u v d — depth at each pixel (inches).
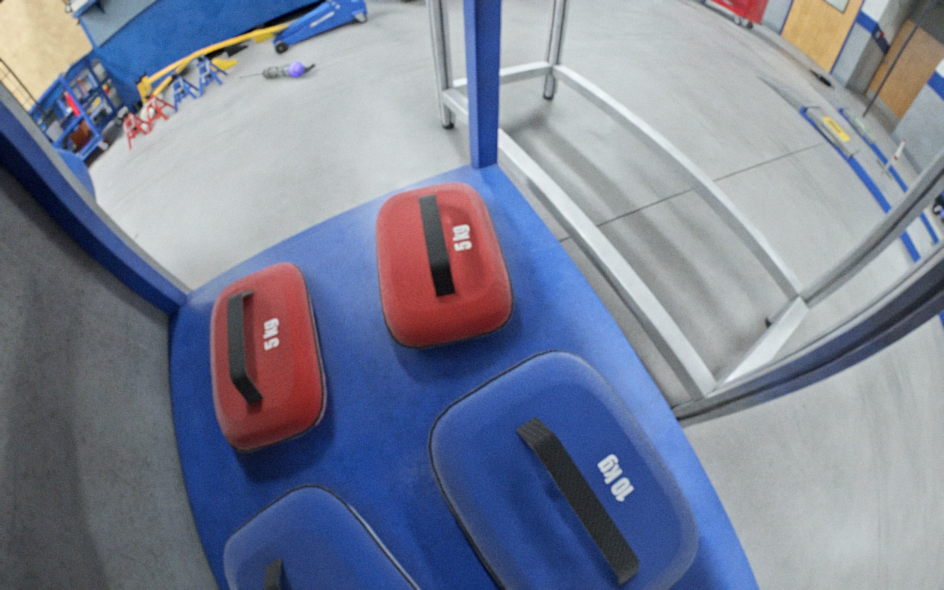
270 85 46.43
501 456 12.27
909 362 22.39
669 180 33.17
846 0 44.40
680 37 58.58
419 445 14.70
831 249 30.04
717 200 25.18
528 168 25.68
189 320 17.43
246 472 13.74
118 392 10.79
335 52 50.50
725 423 22.02
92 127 40.21
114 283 12.52
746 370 18.33
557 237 29.38
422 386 15.90
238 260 28.94
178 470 13.27
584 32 53.25
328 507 11.72
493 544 10.94
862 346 7.29
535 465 12.10
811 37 82.70
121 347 12.09
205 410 15.00
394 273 16.31
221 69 51.33
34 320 5.29
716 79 48.06
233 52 60.00
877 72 76.38
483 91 17.03
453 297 15.72
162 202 34.34
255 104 43.51
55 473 4.36
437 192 18.65
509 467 12.08
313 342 15.67
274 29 59.37
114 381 10.72
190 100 50.55
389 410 15.39
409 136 36.08
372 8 64.87
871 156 47.53
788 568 15.76
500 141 27.24
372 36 53.17
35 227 5.40
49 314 6.46
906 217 9.00
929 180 6.09
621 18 60.90
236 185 34.05
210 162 37.05
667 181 33.08
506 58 45.67
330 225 21.05
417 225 17.60
